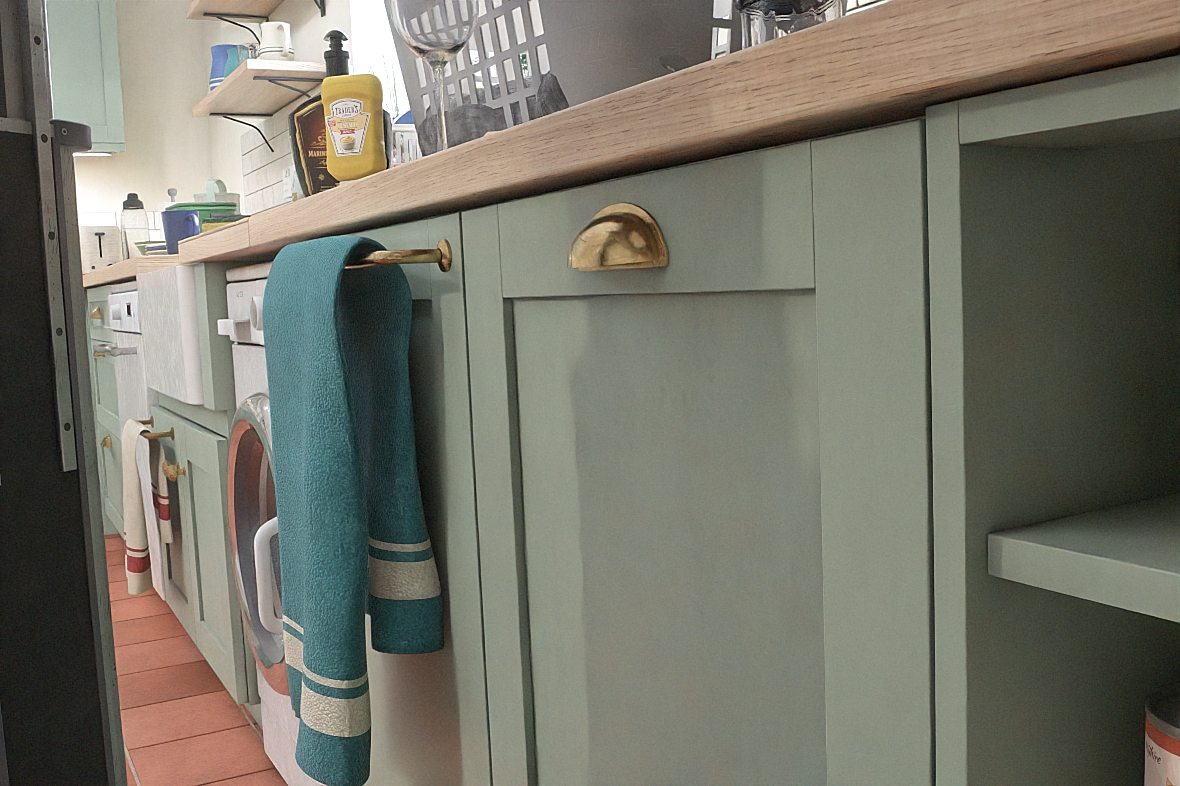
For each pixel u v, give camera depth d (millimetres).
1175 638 541
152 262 2475
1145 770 483
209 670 2460
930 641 489
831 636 546
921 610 491
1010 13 400
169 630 2775
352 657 987
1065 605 499
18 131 678
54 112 4150
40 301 693
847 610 534
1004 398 473
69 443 710
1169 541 441
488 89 1141
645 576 712
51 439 701
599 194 707
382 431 1007
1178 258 525
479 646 944
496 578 900
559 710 837
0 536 663
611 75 987
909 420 489
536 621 860
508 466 862
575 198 735
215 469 1935
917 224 475
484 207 862
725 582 635
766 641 606
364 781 1010
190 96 4686
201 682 2384
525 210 801
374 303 1040
